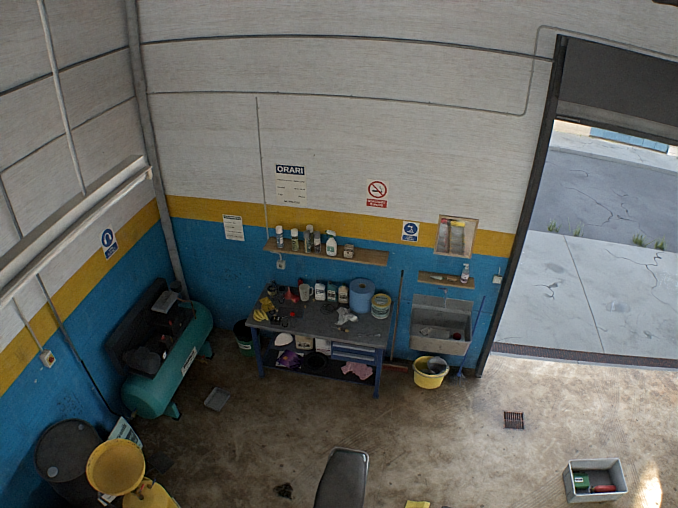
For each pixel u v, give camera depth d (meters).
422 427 4.201
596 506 3.317
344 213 3.995
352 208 3.948
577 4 2.547
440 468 3.809
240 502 3.477
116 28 3.092
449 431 4.154
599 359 4.895
